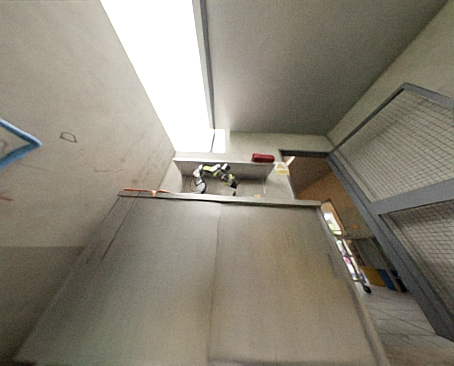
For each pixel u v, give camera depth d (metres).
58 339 0.386
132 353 0.374
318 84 1.355
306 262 0.548
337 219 4.758
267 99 1.529
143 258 0.529
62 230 0.530
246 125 1.881
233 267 0.532
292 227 0.642
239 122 1.841
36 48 0.423
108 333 0.398
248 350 0.395
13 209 0.400
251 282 0.502
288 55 1.160
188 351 0.380
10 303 0.399
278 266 0.537
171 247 0.557
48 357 0.362
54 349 0.373
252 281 0.504
